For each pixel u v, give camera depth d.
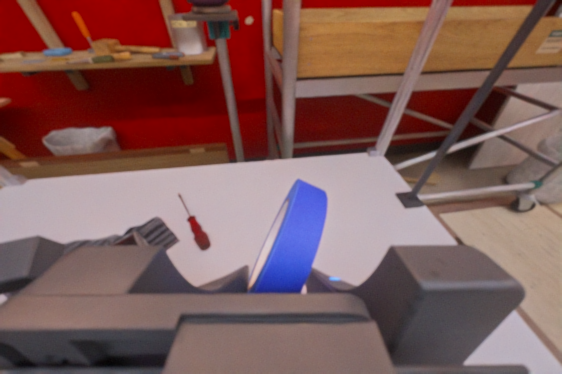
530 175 1.569
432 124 1.871
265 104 1.519
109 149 1.380
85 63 0.930
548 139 1.533
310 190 0.151
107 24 1.093
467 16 1.188
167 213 0.587
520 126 1.000
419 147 2.041
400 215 0.579
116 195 0.640
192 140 1.639
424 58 0.553
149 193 0.645
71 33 1.097
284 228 0.122
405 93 0.617
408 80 0.591
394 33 0.643
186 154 1.117
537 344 0.367
